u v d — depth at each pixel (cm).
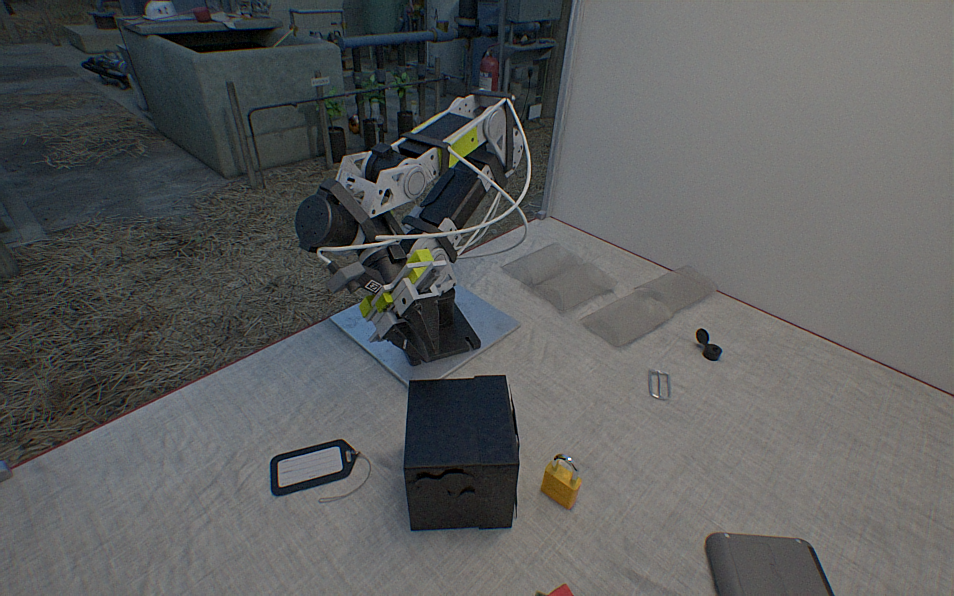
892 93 70.4
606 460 65.5
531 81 612.9
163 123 365.5
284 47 311.7
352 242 59.9
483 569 53.1
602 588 52.2
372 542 54.7
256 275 230.8
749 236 92.5
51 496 56.8
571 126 110.0
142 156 341.2
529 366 79.5
